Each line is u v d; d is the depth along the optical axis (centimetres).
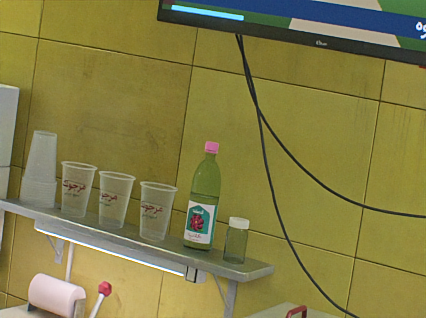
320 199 217.4
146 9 239.5
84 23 248.7
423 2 167.8
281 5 179.7
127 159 242.4
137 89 240.8
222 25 185.1
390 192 209.3
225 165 229.0
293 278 220.7
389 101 209.2
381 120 210.2
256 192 225.1
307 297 219.0
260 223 224.7
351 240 213.8
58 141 252.9
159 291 238.3
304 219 219.3
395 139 208.7
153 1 238.5
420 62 168.4
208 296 231.4
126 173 242.6
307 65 218.7
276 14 180.2
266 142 223.8
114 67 244.1
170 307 236.6
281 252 222.1
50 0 254.1
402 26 169.6
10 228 261.1
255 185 225.2
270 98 223.2
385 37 171.0
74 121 250.3
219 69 229.7
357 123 212.9
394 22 170.3
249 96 225.8
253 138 225.4
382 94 210.0
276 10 180.1
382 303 210.3
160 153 237.7
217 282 219.7
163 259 220.0
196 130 232.8
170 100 236.2
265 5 181.1
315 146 217.9
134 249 221.5
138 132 240.8
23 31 258.5
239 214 227.3
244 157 226.6
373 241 211.3
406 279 207.6
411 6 168.8
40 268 256.3
